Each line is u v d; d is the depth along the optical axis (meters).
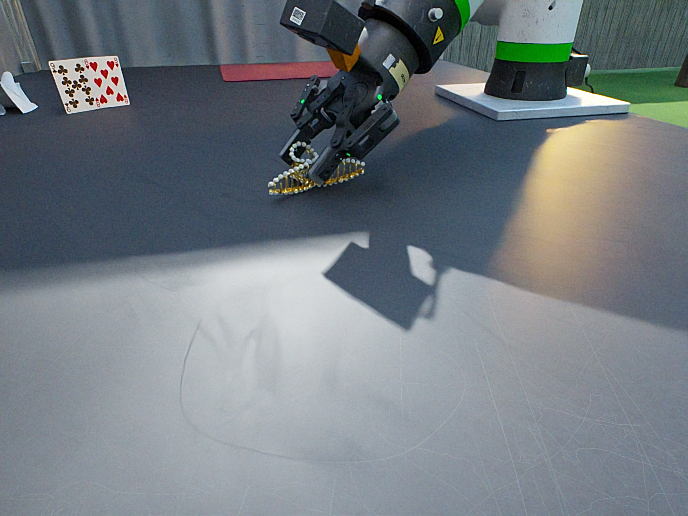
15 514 0.178
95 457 0.200
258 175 0.520
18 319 0.286
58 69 0.773
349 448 0.204
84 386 0.237
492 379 0.240
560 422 0.216
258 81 1.117
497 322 0.283
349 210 0.433
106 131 0.695
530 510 0.179
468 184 0.494
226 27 1.383
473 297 0.307
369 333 0.274
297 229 0.398
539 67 0.790
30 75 1.213
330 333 0.274
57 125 0.729
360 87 0.460
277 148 0.614
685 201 0.451
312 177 0.456
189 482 0.189
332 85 0.472
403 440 0.207
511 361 0.252
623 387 0.235
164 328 0.278
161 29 1.358
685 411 0.222
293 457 0.200
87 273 0.334
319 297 0.307
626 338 0.269
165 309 0.295
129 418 0.218
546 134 0.675
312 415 0.220
